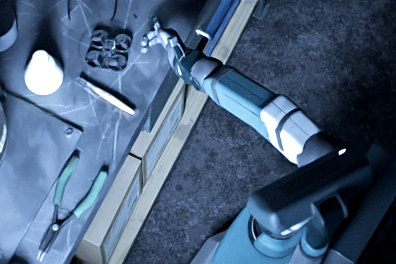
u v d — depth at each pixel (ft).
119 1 6.796
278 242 6.195
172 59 6.149
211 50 8.770
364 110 9.881
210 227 9.138
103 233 7.603
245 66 10.055
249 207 4.463
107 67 6.518
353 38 10.321
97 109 6.353
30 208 5.931
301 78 10.025
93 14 6.728
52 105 6.347
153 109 6.755
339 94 9.958
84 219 5.961
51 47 6.572
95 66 6.516
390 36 10.368
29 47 6.562
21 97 6.363
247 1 9.671
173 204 9.233
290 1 10.511
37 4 6.745
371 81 10.063
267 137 5.384
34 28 6.642
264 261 6.422
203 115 9.735
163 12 6.770
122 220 8.109
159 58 6.578
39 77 6.258
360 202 5.308
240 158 9.521
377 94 9.987
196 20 6.761
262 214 4.350
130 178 7.856
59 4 6.755
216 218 9.188
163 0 6.822
